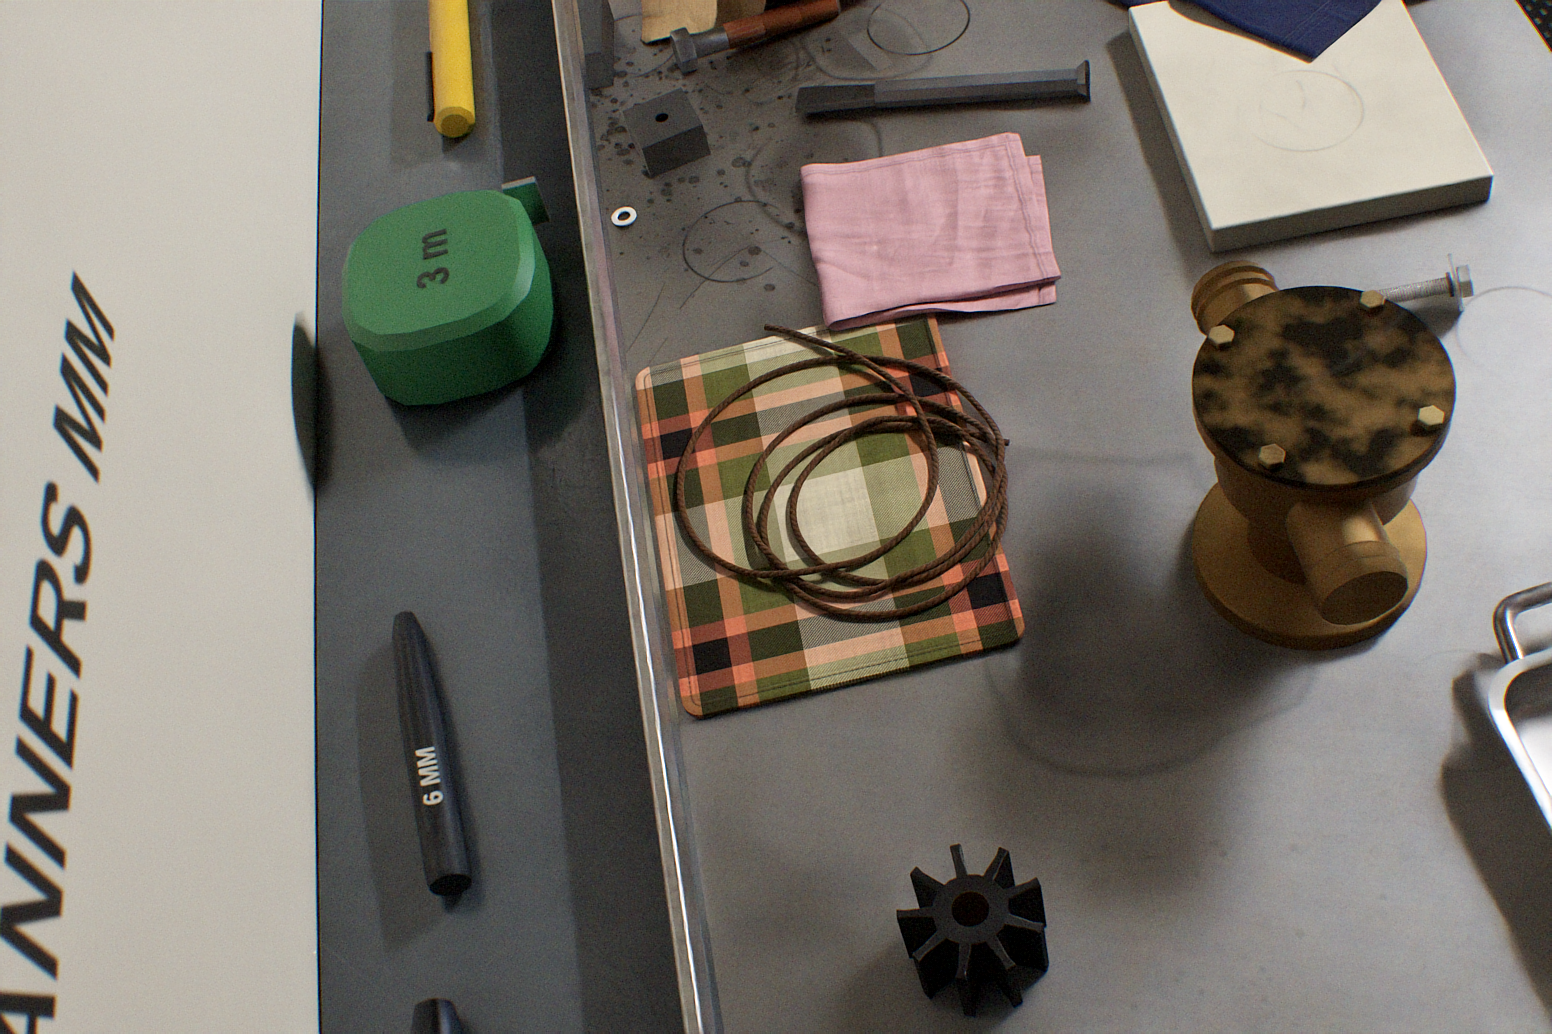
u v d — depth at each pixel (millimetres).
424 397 622
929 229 1061
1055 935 798
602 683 549
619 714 541
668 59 1205
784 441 986
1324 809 808
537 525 590
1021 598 905
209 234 569
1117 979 780
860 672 891
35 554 398
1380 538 753
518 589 576
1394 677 841
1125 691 863
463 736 547
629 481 573
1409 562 860
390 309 609
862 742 873
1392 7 1082
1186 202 1043
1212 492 906
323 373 650
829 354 1018
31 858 362
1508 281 967
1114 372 979
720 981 814
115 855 401
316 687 572
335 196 707
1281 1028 754
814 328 1031
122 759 418
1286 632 852
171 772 444
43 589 398
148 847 420
